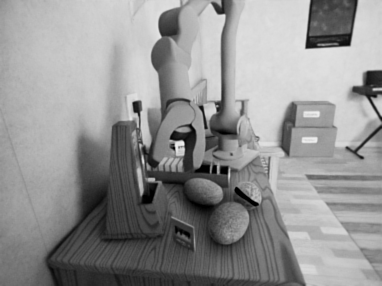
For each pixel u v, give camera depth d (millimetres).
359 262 1265
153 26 985
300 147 2649
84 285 394
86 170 515
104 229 446
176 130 409
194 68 2236
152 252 384
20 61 350
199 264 356
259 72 2793
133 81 774
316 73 2703
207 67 2863
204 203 482
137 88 809
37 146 381
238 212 400
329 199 1839
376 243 1382
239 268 346
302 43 2622
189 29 459
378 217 1604
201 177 580
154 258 372
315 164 2476
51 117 412
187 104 417
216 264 354
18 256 346
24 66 357
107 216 409
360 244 1381
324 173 2268
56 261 378
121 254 383
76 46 480
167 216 475
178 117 403
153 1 984
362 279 1168
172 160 633
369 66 2599
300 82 2761
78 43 487
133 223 411
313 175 2233
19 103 348
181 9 441
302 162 2541
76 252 392
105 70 595
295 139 2626
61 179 437
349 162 2481
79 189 490
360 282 1153
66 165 450
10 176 333
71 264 374
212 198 477
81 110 497
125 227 412
